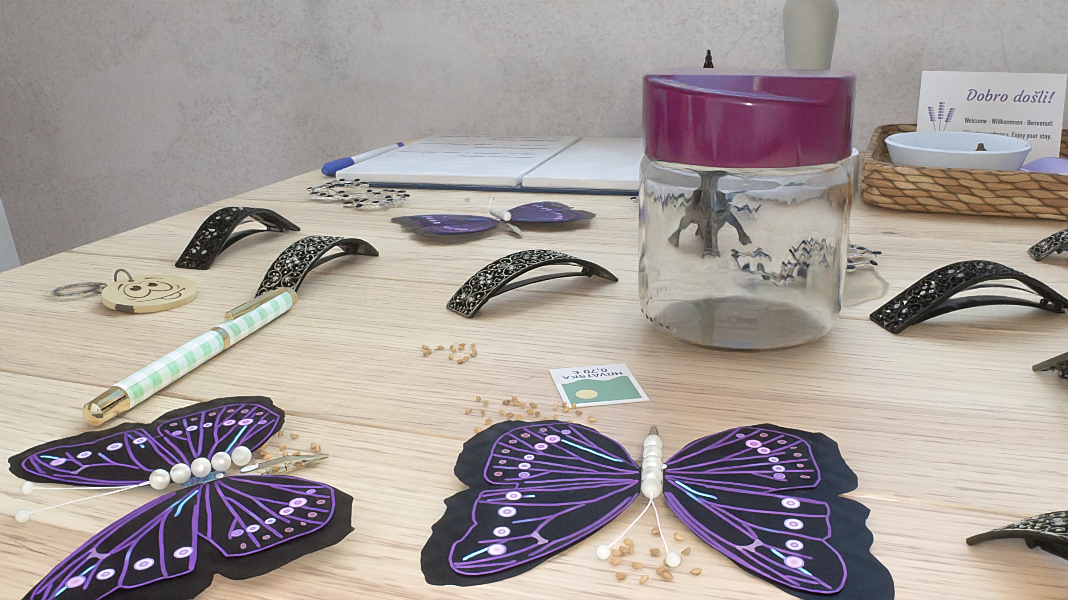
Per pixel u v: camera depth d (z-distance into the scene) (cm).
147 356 39.4
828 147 35.4
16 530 26.3
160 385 35.3
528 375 36.5
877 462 29.0
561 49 93.9
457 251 54.4
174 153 113.7
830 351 38.1
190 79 109.9
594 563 24.3
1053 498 26.6
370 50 101.0
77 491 28.4
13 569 24.4
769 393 34.3
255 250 55.8
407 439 31.4
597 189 69.1
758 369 36.5
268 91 106.7
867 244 53.8
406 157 80.1
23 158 122.4
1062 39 78.8
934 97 74.1
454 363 37.8
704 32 88.8
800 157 34.9
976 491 27.2
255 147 109.5
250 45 105.8
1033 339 38.7
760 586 23.1
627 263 51.2
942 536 25.0
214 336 38.8
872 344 38.7
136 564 24.2
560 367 37.2
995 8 79.9
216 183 112.9
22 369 38.2
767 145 34.6
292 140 107.5
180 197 115.3
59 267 53.3
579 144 84.6
